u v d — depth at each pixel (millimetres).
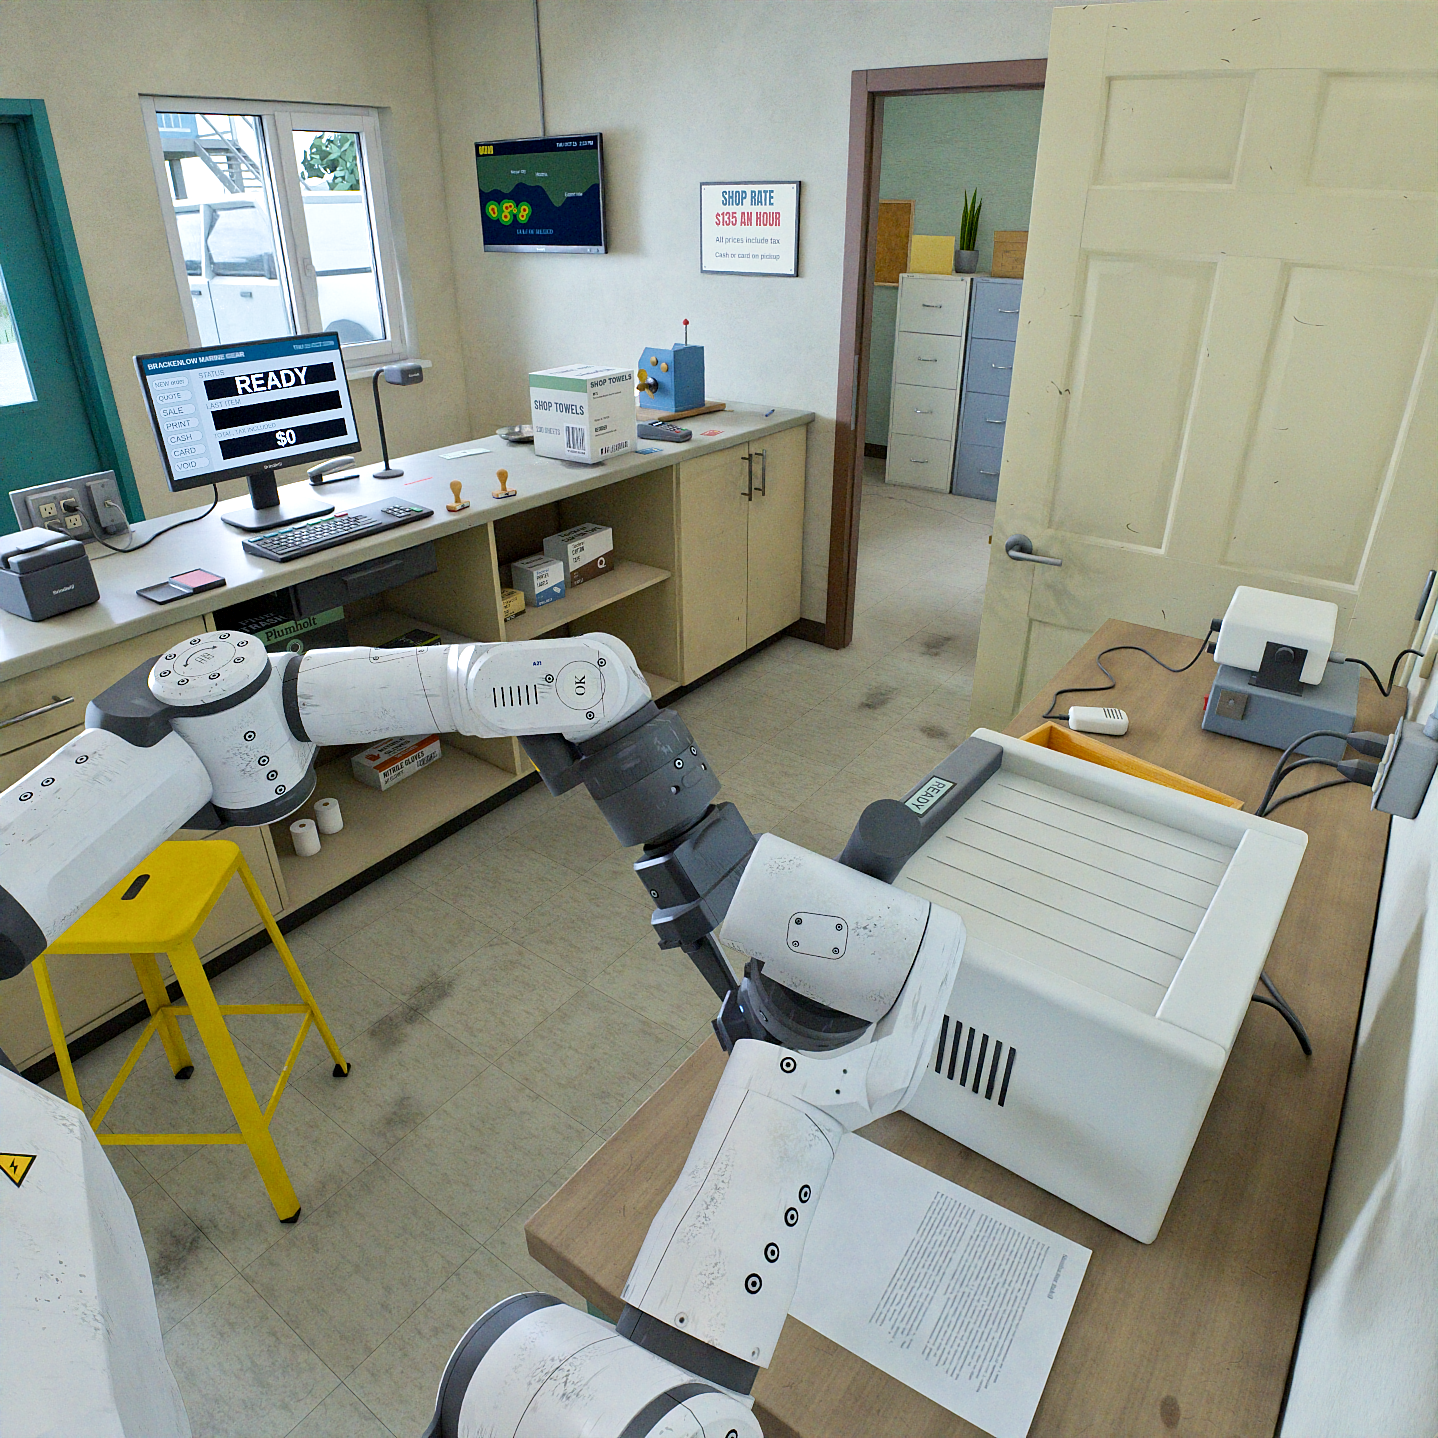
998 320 5590
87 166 3144
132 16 3107
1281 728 1468
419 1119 1934
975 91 2907
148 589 1944
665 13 3367
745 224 3503
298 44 3594
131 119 3209
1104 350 1928
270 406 2302
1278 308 1730
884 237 6400
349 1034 2135
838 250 3346
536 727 659
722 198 3515
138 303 3415
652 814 683
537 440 2969
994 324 5613
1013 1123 800
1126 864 920
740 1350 387
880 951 481
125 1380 361
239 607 2584
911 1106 872
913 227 6267
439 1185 1799
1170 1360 683
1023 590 2229
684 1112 891
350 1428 1410
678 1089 915
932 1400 663
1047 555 2164
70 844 565
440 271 4433
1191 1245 765
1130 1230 763
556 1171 1831
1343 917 1132
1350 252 1627
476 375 4667
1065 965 796
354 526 2257
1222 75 1630
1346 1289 615
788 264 3465
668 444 3130
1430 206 1535
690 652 3446
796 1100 439
